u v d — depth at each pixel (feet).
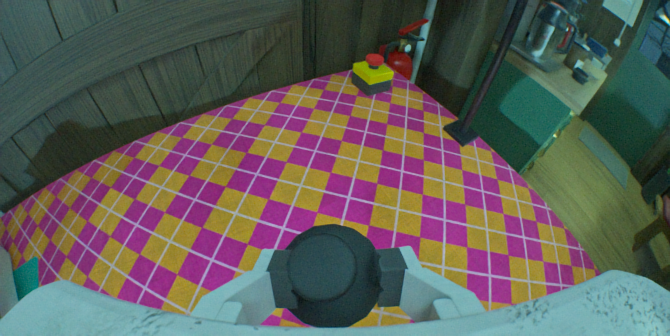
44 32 0.775
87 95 1.267
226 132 1.496
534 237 1.089
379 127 1.566
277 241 1.072
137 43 1.235
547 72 2.235
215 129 1.513
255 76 1.994
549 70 2.201
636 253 3.462
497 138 3.191
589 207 4.486
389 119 1.623
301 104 1.688
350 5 2.046
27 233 0.910
